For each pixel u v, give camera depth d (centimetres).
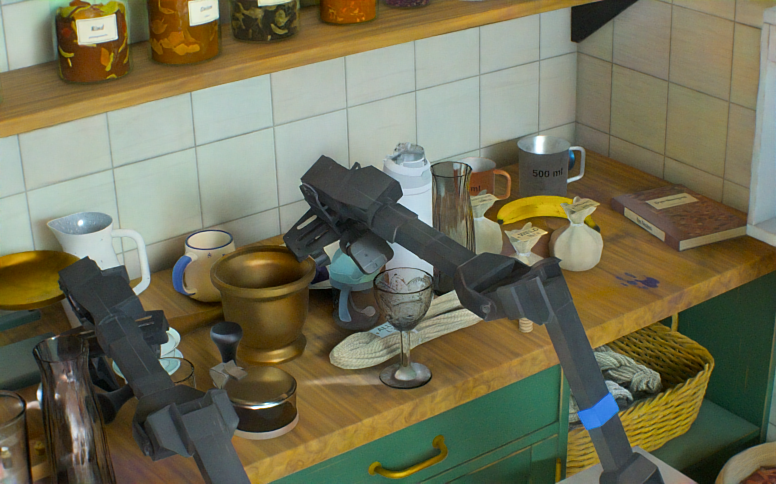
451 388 181.7
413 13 213.0
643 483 158.2
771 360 232.2
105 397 172.3
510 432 195.6
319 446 170.7
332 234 177.2
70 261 189.1
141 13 202.0
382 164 240.8
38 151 199.6
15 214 200.8
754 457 218.8
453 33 240.3
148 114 208.9
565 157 237.2
